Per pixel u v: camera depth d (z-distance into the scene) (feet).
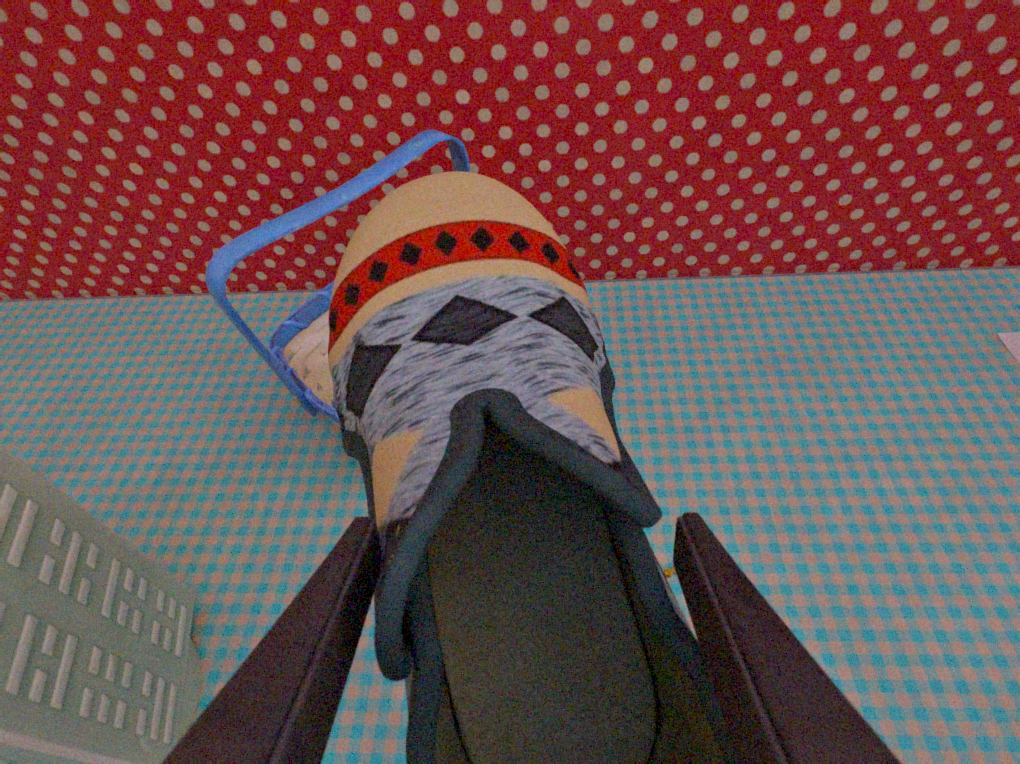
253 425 1.837
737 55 1.562
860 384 1.781
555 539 0.656
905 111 1.663
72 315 2.237
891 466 1.597
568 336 0.558
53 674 0.933
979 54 1.544
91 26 1.551
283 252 2.108
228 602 1.478
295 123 1.739
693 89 1.633
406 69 1.613
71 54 1.606
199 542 1.591
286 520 1.616
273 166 1.848
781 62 1.572
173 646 1.276
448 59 1.590
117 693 1.068
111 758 1.018
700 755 0.509
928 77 1.591
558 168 1.827
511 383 0.471
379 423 0.501
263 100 1.689
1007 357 1.809
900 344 1.871
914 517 1.501
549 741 0.617
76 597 1.021
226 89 1.668
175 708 1.232
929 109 1.657
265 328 2.118
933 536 1.466
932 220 1.933
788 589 1.407
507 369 0.486
